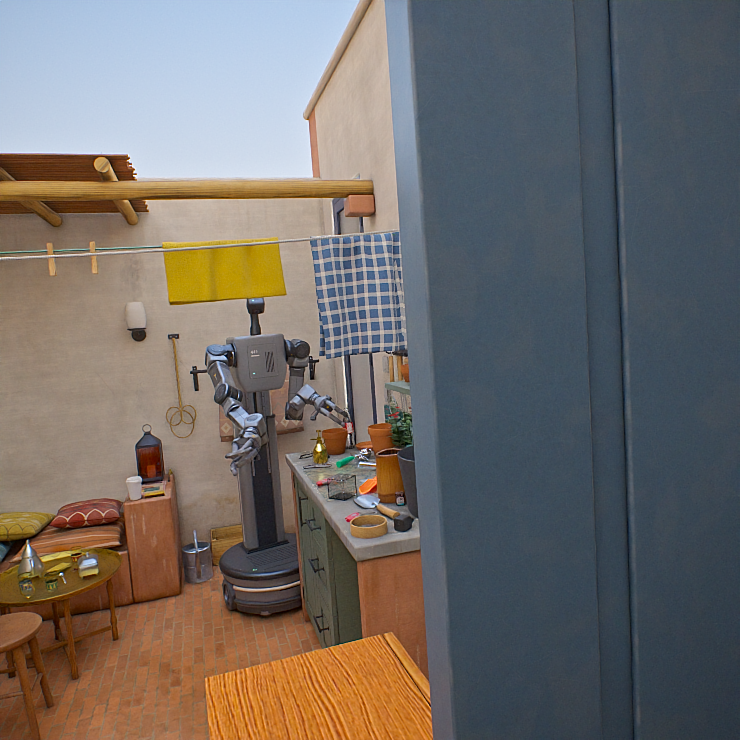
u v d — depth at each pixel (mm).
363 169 3129
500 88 342
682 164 386
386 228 2862
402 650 1264
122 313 3789
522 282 354
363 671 1197
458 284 342
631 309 381
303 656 1266
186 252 1409
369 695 1119
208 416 3989
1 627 2314
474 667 361
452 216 338
